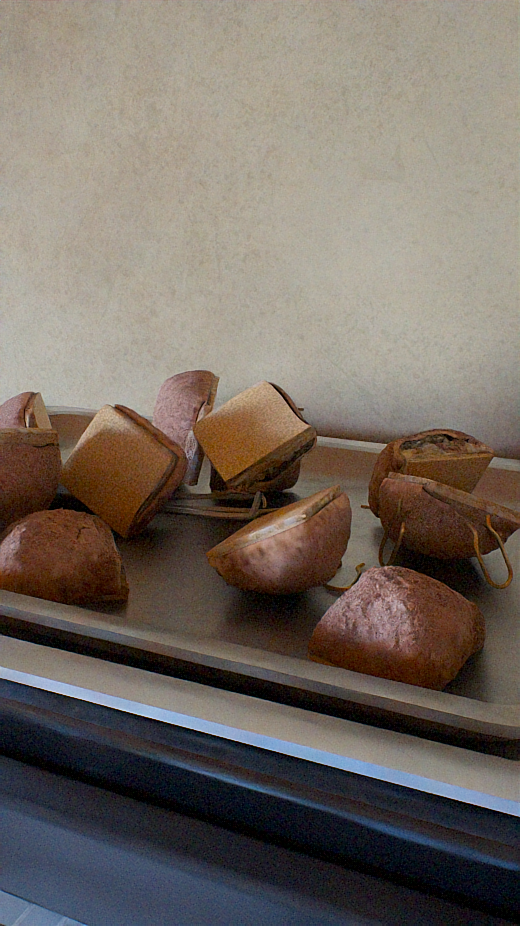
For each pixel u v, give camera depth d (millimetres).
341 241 554
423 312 544
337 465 508
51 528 326
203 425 418
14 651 261
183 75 568
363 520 437
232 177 573
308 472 512
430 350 548
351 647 276
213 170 577
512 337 526
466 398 547
